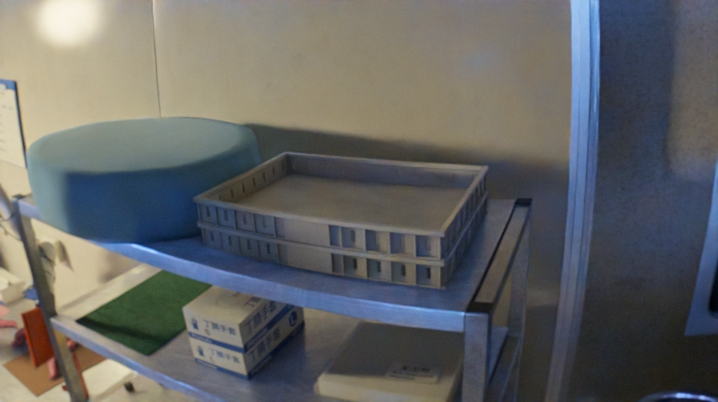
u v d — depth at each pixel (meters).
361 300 0.713
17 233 1.443
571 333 1.157
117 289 1.213
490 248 0.857
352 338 1.016
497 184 1.148
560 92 1.093
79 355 1.465
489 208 1.032
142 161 0.936
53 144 1.015
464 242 0.854
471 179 1.001
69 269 1.692
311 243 0.790
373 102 1.227
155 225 0.873
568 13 1.078
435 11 1.167
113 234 0.847
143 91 1.454
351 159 1.077
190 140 1.097
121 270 1.574
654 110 1.089
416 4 1.180
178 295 1.221
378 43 1.214
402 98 1.204
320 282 0.764
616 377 1.136
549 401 1.129
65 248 1.682
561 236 1.108
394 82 1.208
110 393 1.137
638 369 1.116
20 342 1.452
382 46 1.211
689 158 1.067
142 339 0.996
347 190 1.018
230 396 0.845
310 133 1.285
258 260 0.833
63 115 1.597
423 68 1.184
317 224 0.782
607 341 1.142
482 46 1.140
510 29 1.118
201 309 0.936
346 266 0.778
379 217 0.884
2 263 1.906
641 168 1.104
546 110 1.105
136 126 1.212
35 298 1.301
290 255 0.804
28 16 1.634
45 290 1.017
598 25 1.118
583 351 1.164
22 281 1.791
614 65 1.113
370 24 1.217
